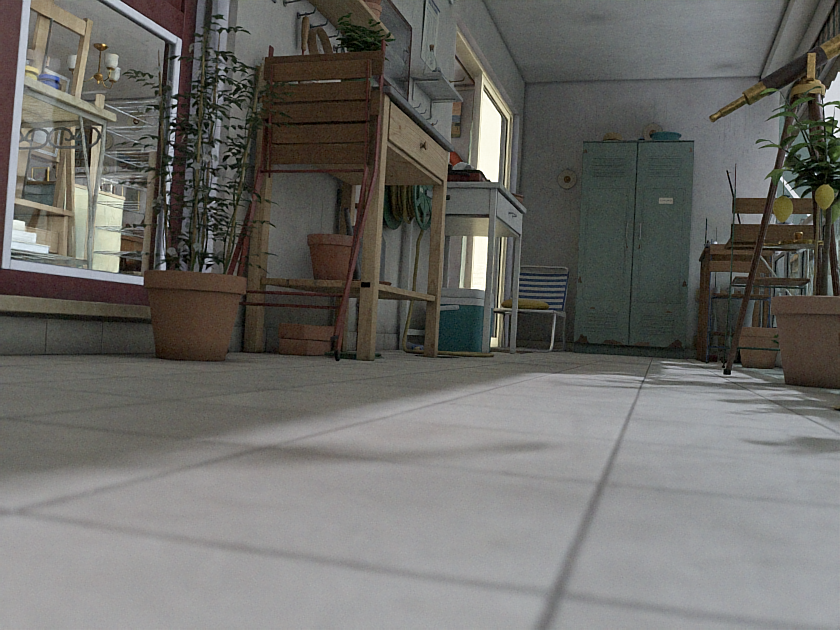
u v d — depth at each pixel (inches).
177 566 11.78
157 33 90.36
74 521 13.95
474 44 215.16
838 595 12.05
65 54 282.50
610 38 240.73
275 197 107.49
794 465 26.01
